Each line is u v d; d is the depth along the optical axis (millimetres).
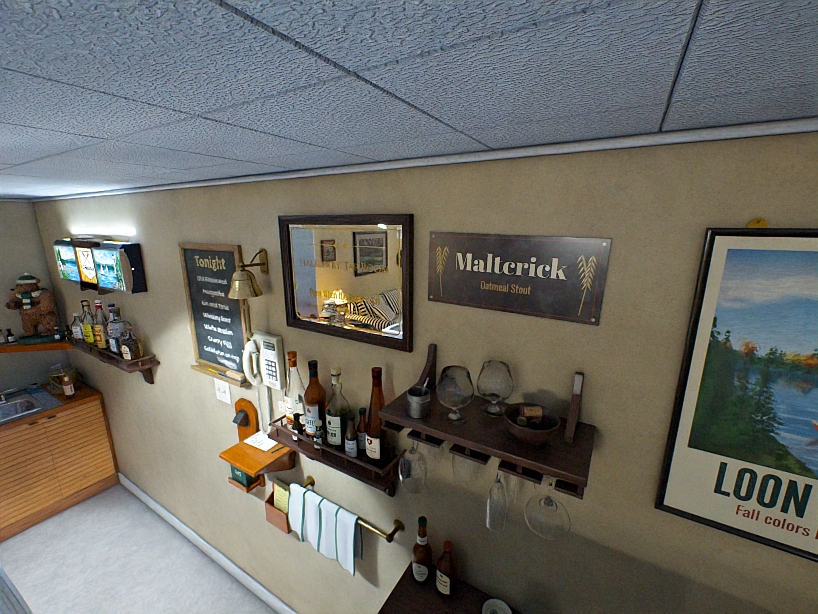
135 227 1881
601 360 832
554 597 1019
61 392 2621
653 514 839
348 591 1533
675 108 541
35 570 2103
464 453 830
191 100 512
